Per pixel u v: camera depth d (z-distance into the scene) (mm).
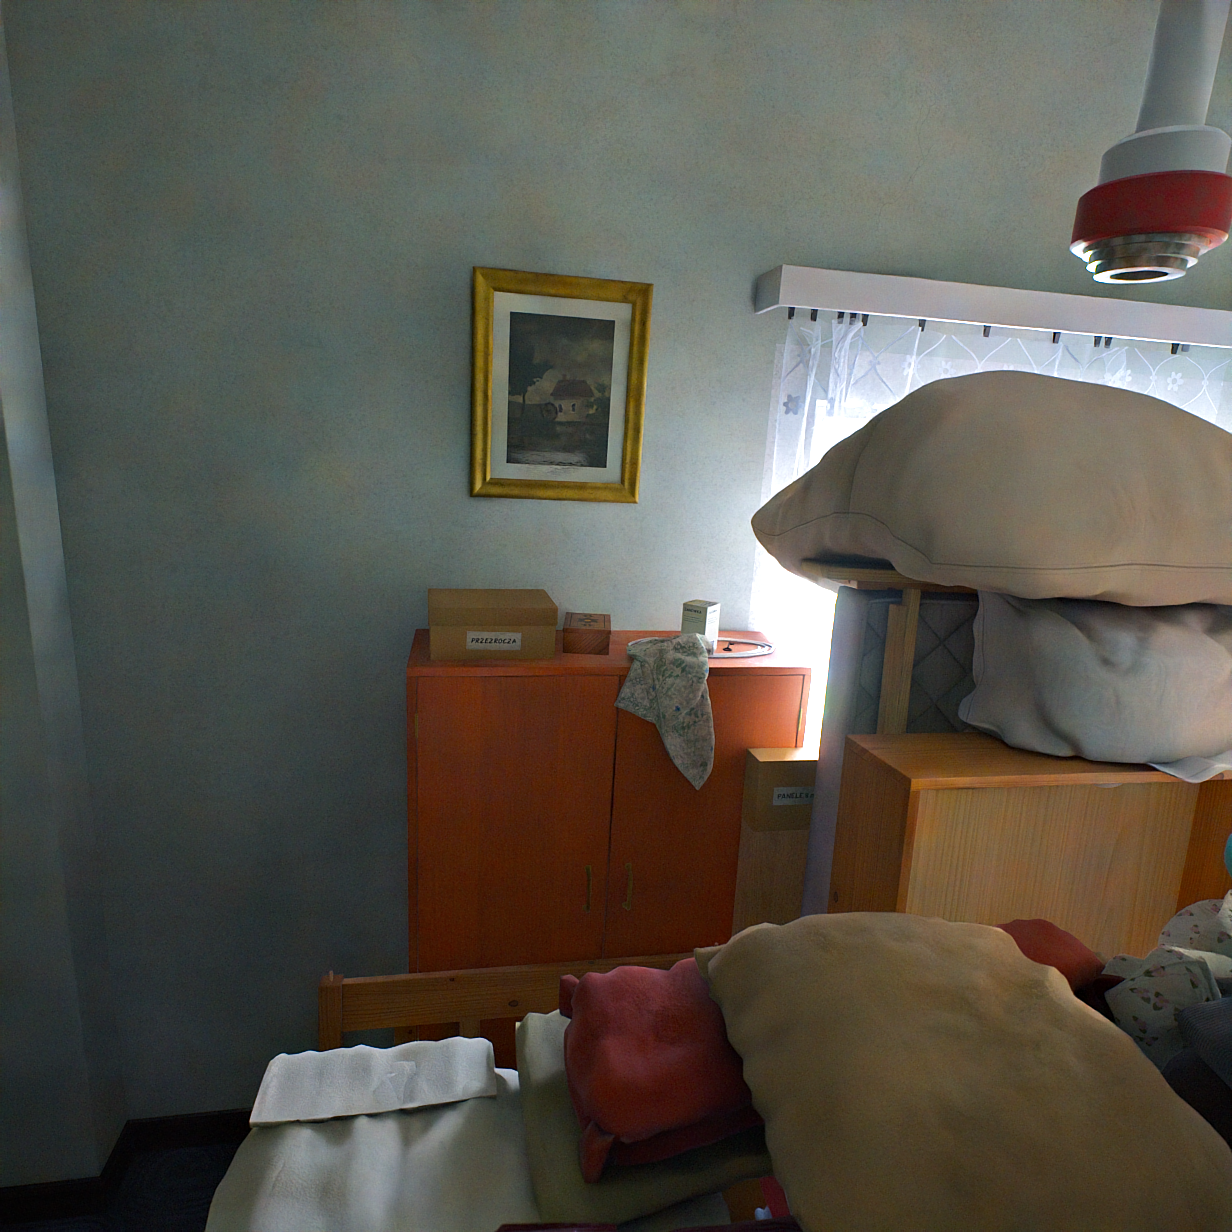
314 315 1587
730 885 1733
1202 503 1022
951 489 1035
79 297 1504
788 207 1708
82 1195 1785
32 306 1485
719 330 1745
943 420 1077
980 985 663
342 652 1764
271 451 1635
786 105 1657
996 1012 645
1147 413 1077
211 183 1499
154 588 1657
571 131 1593
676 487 1815
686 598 1886
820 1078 583
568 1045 742
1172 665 1103
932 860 1300
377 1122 766
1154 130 841
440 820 1566
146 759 1741
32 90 1413
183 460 1608
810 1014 636
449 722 1519
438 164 1563
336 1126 764
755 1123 707
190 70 1450
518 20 1528
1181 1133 552
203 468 1618
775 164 1682
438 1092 802
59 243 1477
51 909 1629
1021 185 1792
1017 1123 537
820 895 1551
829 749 1531
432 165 1561
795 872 1656
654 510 1818
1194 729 1126
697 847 1693
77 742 1676
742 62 1620
